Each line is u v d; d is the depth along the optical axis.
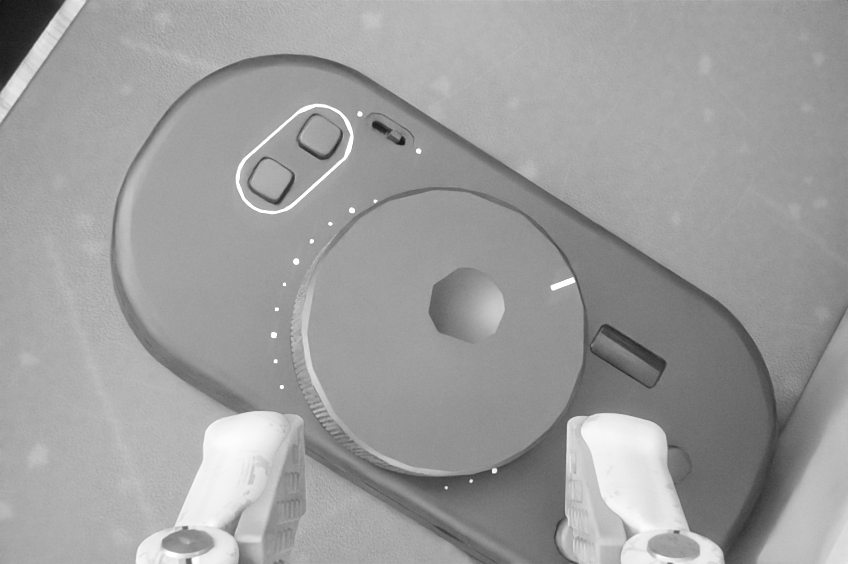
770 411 0.289
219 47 0.309
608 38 0.326
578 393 0.282
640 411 0.284
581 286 0.284
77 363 0.295
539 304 0.261
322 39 0.313
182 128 0.273
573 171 0.320
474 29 0.320
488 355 0.258
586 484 0.202
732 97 0.330
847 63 0.336
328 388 0.252
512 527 0.276
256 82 0.277
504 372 0.258
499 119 0.318
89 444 0.293
